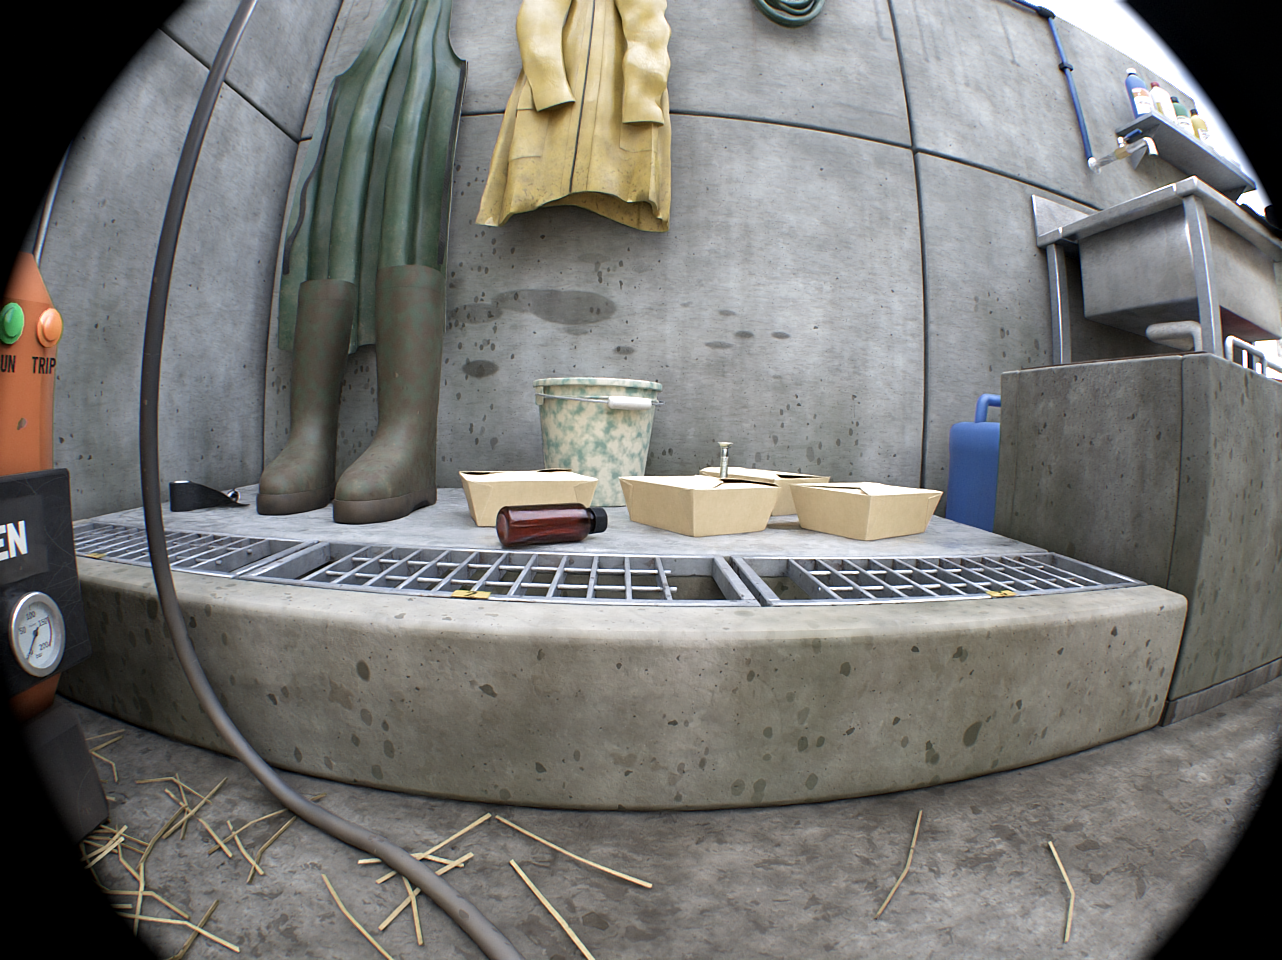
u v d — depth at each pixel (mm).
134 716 381
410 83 1046
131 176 596
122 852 225
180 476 893
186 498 748
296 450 862
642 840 380
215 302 950
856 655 405
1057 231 1143
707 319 1230
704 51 1157
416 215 1141
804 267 1228
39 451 211
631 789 407
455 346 1207
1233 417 410
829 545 721
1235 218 674
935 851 343
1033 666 418
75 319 551
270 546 623
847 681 407
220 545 593
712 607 455
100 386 639
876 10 1155
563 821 398
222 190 882
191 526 639
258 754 390
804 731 410
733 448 1261
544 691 395
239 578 448
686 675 399
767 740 409
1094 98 1202
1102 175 1232
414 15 1050
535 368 1222
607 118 1061
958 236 1238
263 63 865
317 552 594
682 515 762
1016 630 413
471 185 1168
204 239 865
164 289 295
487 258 1190
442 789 400
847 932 275
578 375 1228
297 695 387
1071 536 661
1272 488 425
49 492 212
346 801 379
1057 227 1228
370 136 1064
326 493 883
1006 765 428
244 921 223
